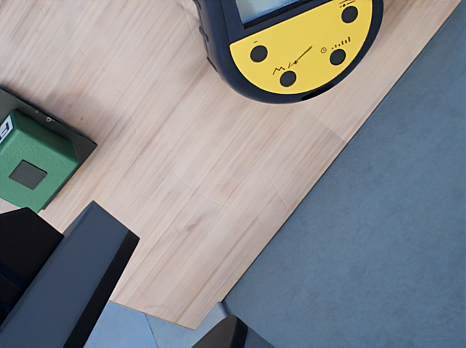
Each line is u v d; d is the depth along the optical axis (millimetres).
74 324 73
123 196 318
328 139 337
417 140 313
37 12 269
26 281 78
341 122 335
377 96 334
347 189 333
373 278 303
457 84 309
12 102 278
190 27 290
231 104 313
